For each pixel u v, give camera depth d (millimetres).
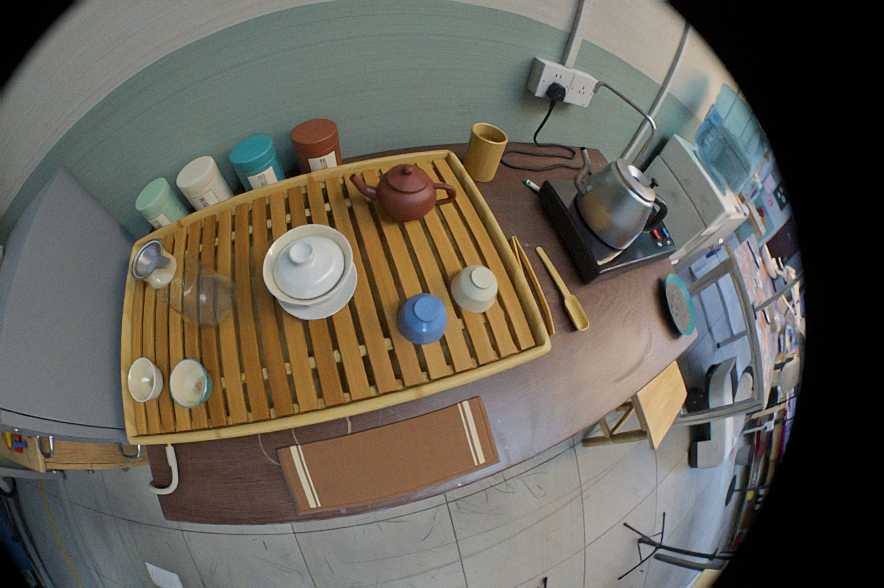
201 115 324
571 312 390
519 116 459
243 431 294
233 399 317
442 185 339
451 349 328
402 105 420
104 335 365
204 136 365
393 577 808
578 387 355
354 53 302
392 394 306
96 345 338
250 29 215
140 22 109
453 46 301
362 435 352
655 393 568
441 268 414
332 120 424
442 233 379
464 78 368
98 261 366
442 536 866
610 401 341
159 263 331
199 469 337
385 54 312
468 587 761
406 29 267
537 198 470
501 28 253
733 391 572
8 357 128
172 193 401
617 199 299
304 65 305
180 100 279
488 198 469
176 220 433
